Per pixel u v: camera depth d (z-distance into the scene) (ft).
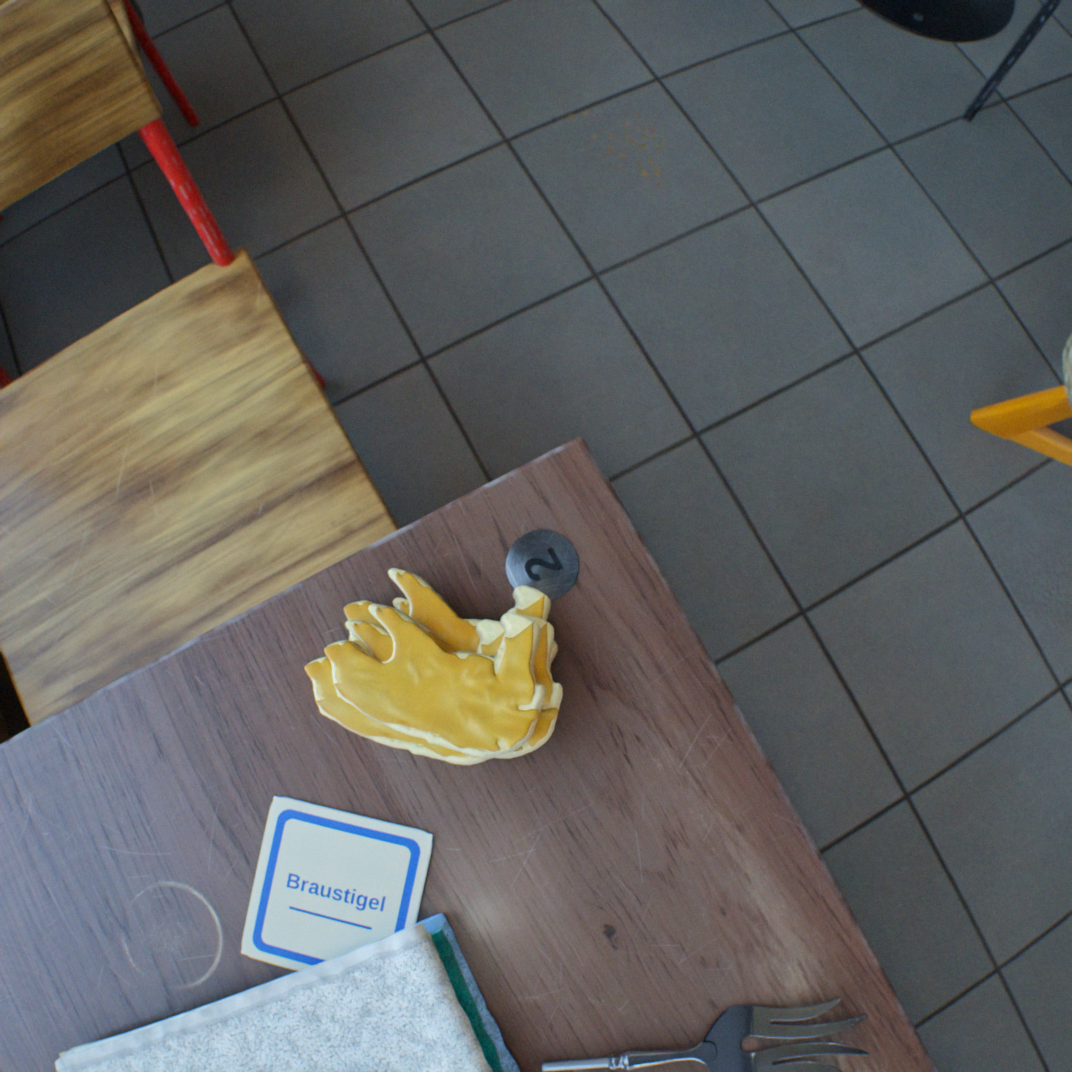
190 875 1.600
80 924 1.574
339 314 4.577
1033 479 4.338
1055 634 4.148
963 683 4.101
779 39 5.011
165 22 5.119
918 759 4.021
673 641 1.699
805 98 4.898
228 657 1.698
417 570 1.735
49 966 1.552
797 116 4.865
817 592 4.214
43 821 1.622
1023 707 4.067
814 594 4.212
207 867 1.604
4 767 1.646
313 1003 1.445
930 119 4.873
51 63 1.983
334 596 1.725
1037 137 4.859
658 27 5.029
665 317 4.555
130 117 2.260
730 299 4.578
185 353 2.853
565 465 1.782
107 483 2.750
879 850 3.925
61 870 1.599
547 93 4.904
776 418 4.421
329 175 4.786
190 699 1.679
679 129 4.838
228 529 2.710
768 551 4.263
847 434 4.399
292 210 4.735
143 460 2.767
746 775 1.638
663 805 1.628
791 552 4.261
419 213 4.716
